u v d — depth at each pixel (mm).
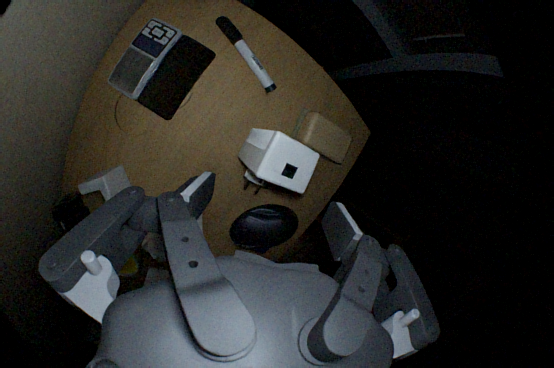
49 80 92
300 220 311
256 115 231
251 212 268
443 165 1140
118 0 107
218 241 287
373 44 973
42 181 144
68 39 84
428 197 1588
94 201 217
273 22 397
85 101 169
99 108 180
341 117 260
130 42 161
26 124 80
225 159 242
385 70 226
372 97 1179
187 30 174
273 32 195
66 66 109
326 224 96
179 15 163
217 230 279
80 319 352
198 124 220
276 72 217
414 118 1434
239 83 213
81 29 92
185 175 238
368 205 1620
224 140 234
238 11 176
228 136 233
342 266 63
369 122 1251
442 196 1151
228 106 220
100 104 178
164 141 217
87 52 132
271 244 257
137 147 211
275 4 312
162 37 158
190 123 217
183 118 213
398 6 97
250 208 277
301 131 225
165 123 210
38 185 133
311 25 341
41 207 147
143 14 149
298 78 225
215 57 195
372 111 1224
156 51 163
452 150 729
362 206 1589
